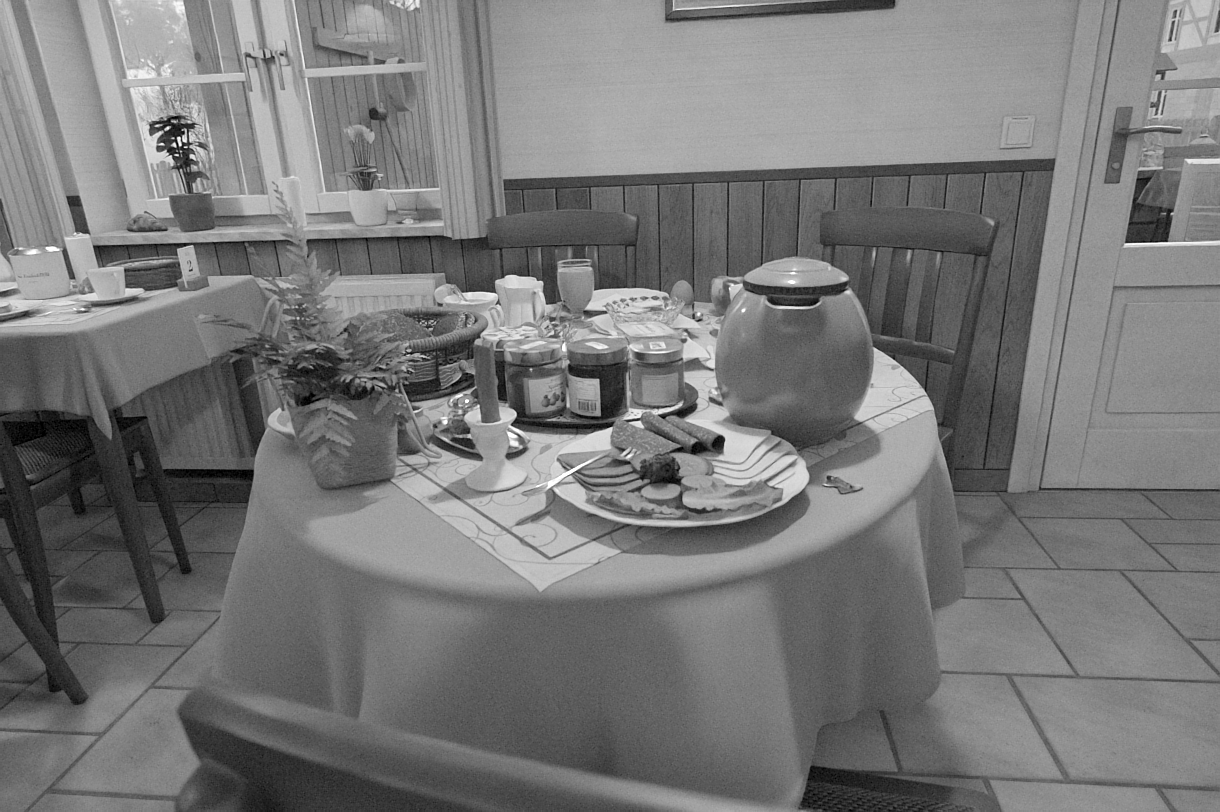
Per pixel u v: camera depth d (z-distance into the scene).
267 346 0.692
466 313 1.126
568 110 2.108
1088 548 2.019
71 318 1.698
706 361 1.164
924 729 1.439
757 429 0.806
